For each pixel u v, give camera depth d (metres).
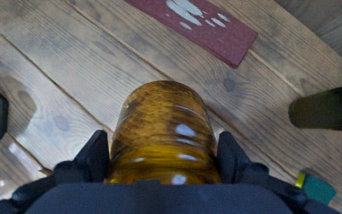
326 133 0.343
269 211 0.064
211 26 0.334
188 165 0.126
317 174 0.336
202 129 0.152
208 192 0.075
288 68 0.350
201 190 0.076
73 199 0.066
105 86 0.337
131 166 0.124
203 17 0.335
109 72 0.340
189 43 0.349
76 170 0.095
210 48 0.331
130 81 0.339
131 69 0.341
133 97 0.183
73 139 0.328
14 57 0.337
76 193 0.070
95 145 0.119
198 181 0.130
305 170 0.336
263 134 0.339
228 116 0.340
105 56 0.342
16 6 0.346
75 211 0.060
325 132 0.343
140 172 0.128
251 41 0.334
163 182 0.121
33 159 0.324
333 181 0.335
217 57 0.343
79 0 0.351
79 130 0.330
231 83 0.345
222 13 0.337
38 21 0.344
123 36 0.346
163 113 0.149
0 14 0.343
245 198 0.071
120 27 0.348
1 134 0.315
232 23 0.335
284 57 0.352
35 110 0.330
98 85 0.337
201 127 0.153
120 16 0.350
